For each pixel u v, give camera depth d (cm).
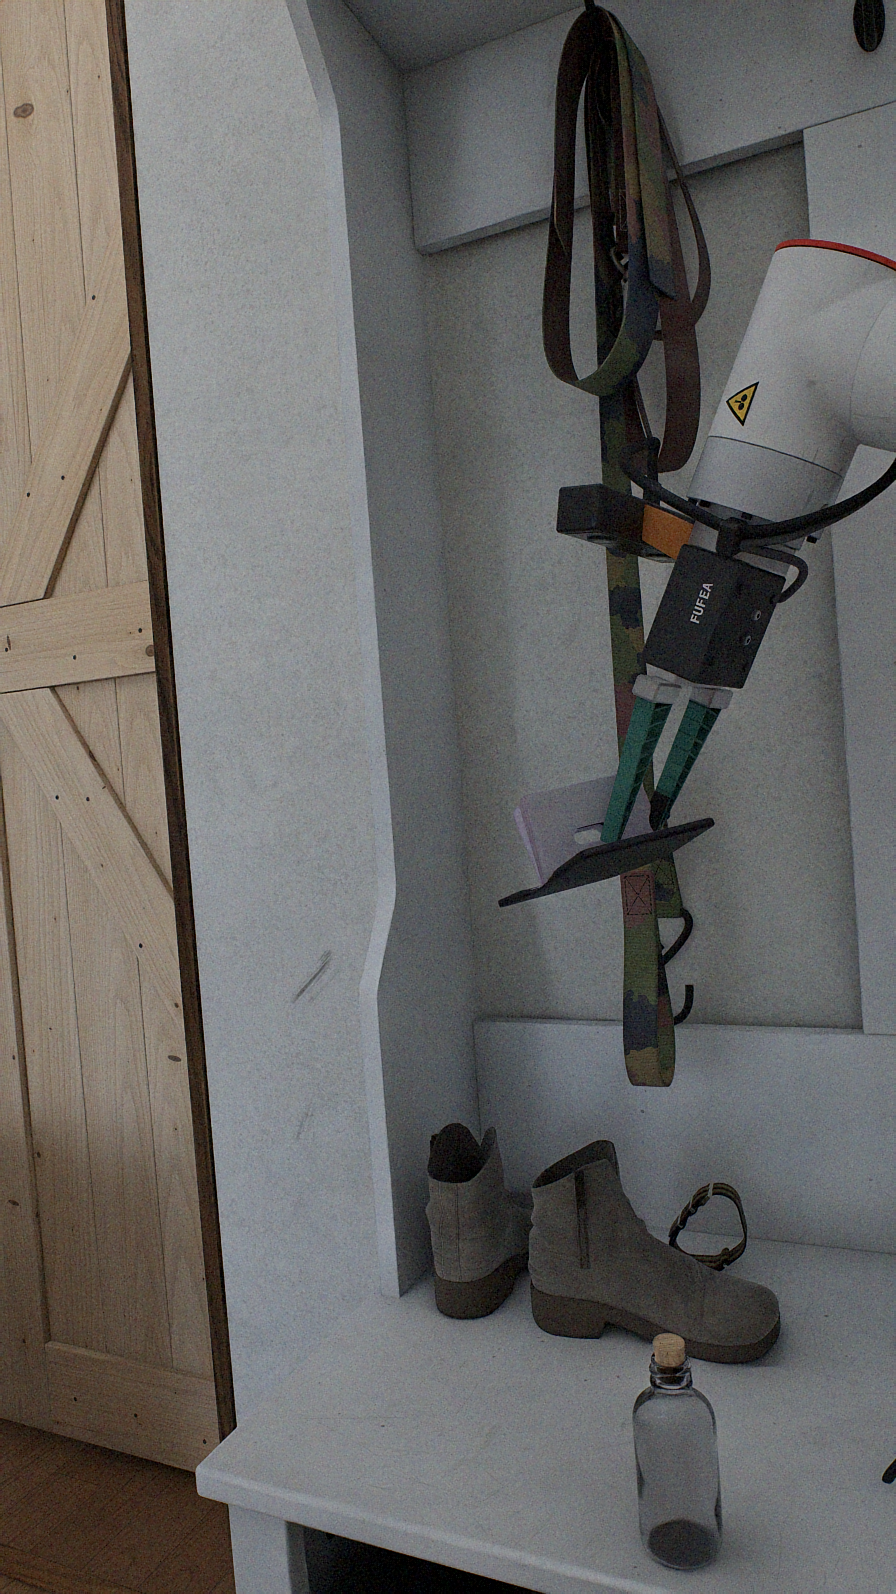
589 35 76.2
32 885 140.7
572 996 88.6
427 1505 53.5
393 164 85.2
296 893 99.9
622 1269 67.7
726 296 80.2
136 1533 124.0
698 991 84.1
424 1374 65.5
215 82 98.9
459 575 91.0
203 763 103.7
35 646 136.5
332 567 96.3
